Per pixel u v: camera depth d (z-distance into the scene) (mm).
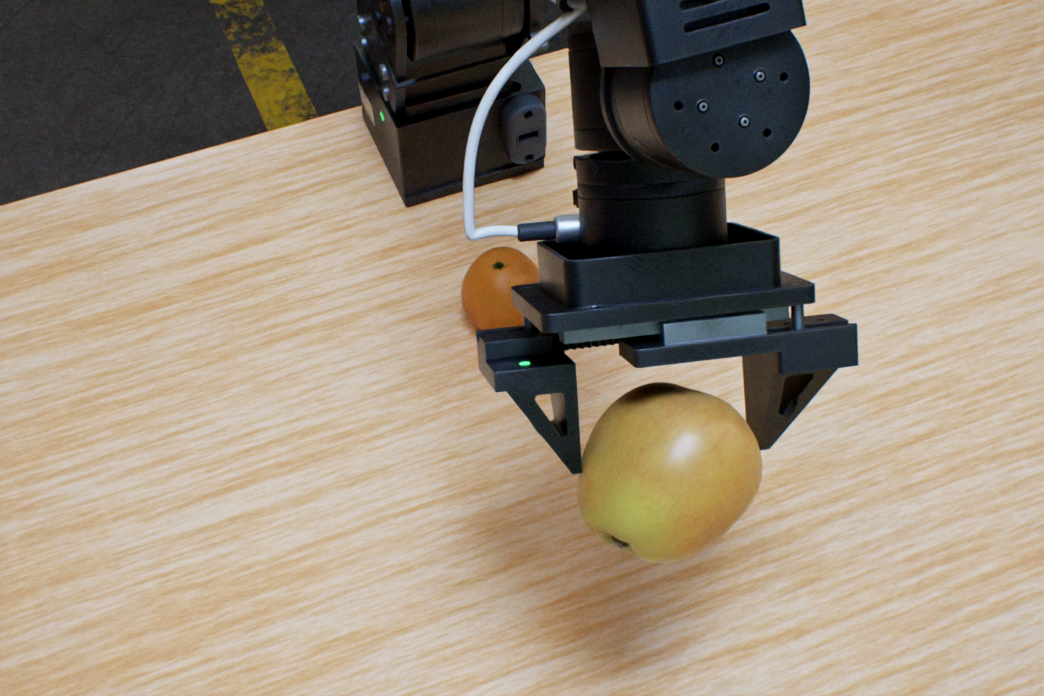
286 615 740
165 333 857
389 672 720
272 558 761
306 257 892
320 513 778
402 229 905
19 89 2110
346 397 825
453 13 784
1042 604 734
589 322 531
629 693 710
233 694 714
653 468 545
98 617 742
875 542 759
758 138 480
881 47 1000
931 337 842
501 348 573
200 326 860
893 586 742
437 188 914
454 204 917
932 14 1020
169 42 2167
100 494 789
